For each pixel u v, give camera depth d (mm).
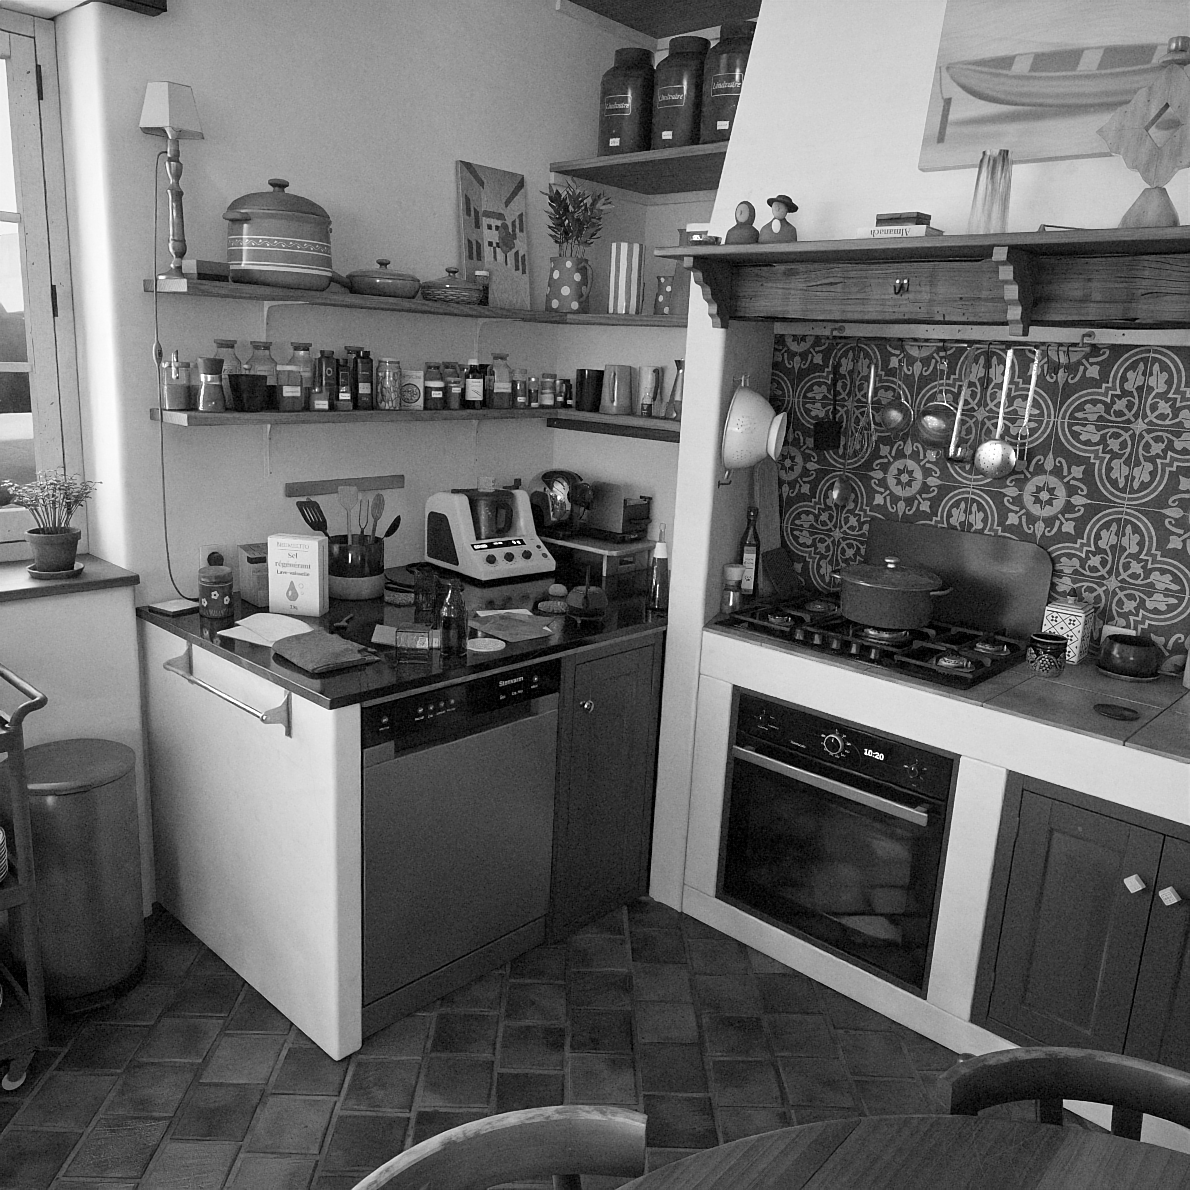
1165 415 2465
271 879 2369
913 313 2237
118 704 2632
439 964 2463
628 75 3255
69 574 2500
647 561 3546
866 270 2298
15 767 1988
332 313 2966
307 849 2231
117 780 2361
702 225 2794
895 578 2640
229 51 2595
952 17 2154
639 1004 2536
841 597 2751
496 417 3275
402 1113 2144
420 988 2452
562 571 3369
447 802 2379
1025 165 2083
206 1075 2219
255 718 2318
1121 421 2534
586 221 3290
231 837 2486
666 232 3894
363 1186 976
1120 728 2131
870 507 3037
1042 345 2639
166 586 2732
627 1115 1079
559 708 2608
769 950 2758
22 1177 1930
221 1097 2158
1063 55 2003
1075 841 2169
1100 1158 1100
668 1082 2269
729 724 2760
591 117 3625
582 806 2753
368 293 2864
